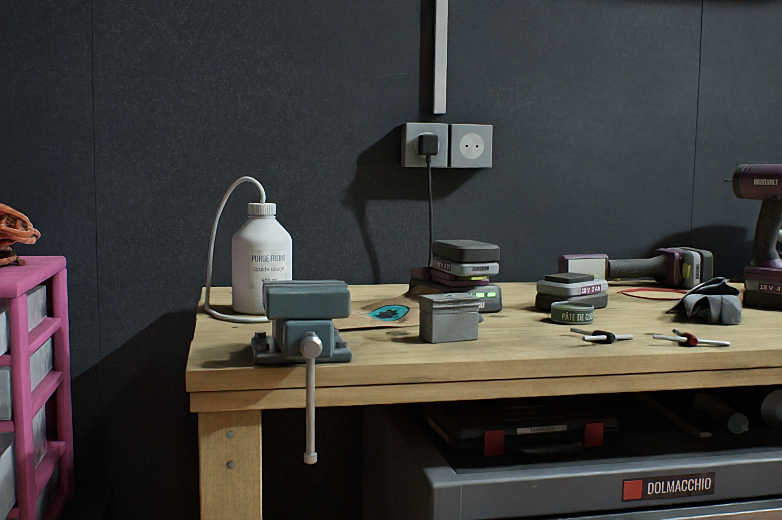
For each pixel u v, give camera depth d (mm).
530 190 1623
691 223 1707
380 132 1546
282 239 1199
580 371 956
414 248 1587
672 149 1678
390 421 1159
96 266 1467
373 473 1280
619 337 1041
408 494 1034
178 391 1524
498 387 938
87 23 1415
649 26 1635
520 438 1046
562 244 1651
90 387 1489
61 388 1305
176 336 1511
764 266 1337
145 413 1516
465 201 1597
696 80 1671
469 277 1209
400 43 1534
